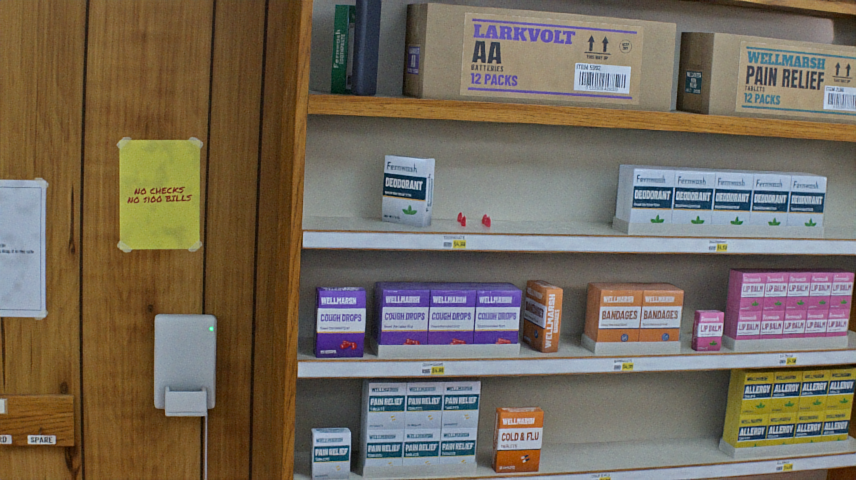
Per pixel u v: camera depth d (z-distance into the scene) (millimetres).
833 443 2231
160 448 2037
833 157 2284
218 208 1996
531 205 2132
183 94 1949
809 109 2087
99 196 1940
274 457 2028
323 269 2051
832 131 2091
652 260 2214
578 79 1962
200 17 1935
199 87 1954
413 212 1986
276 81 1986
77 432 1994
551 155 2126
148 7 1910
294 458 2058
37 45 1872
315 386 2082
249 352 2051
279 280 1983
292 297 1881
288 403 1908
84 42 1892
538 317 2062
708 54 2040
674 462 2146
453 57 1897
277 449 1987
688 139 2192
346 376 1926
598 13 2105
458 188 2091
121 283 1973
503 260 2135
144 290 1985
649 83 2000
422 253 2093
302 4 1808
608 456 2166
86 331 1970
